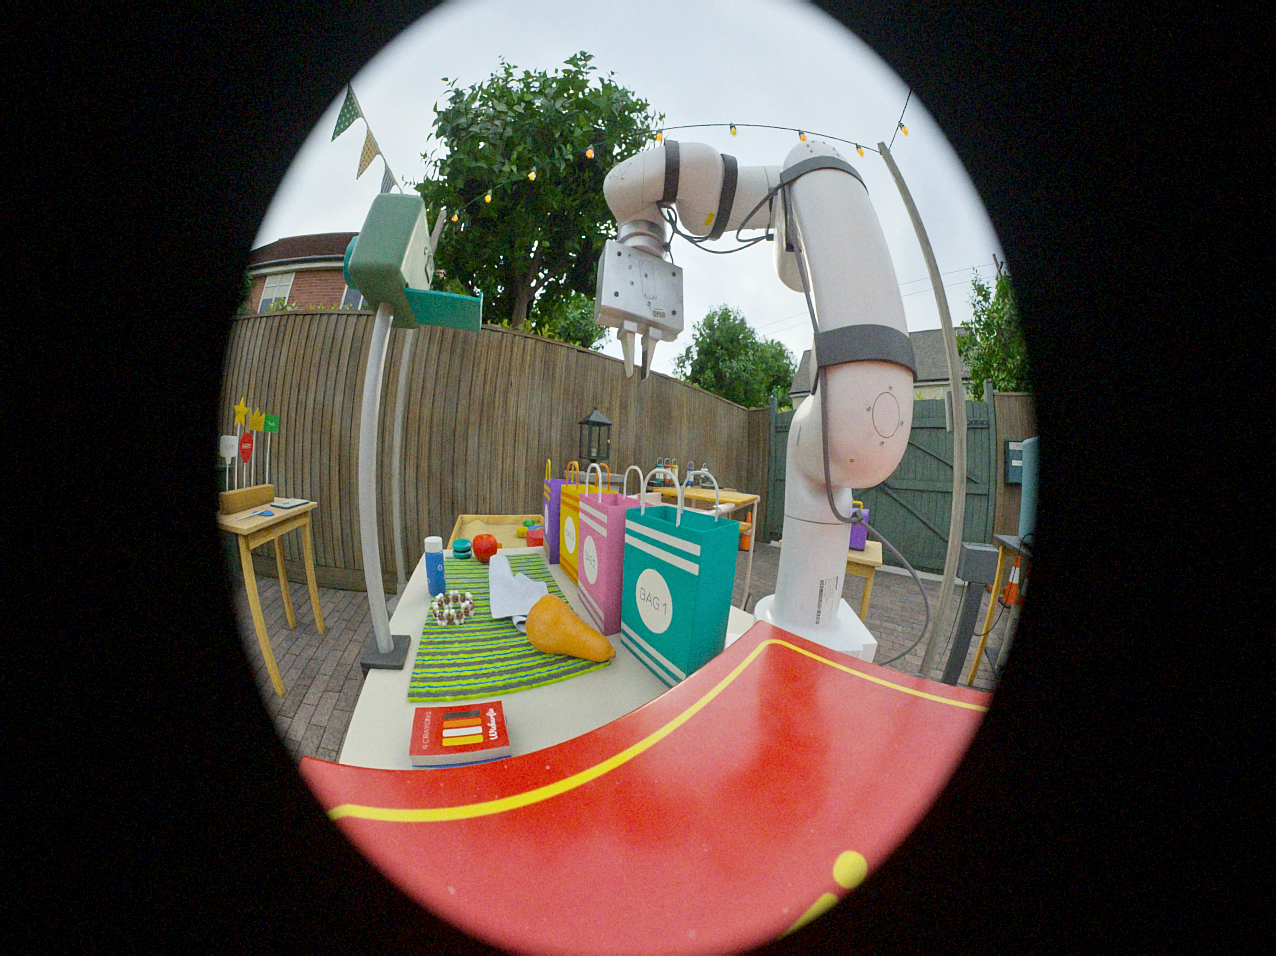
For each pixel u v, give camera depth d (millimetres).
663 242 290
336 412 1011
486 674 221
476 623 305
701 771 63
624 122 2719
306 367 799
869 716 57
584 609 408
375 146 346
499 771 55
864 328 99
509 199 2502
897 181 420
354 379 1087
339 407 1024
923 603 1078
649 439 2630
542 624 261
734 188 215
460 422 1615
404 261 155
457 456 1610
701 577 228
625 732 82
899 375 91
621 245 278
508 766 58
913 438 1699
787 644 130
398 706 133
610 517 341
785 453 3306
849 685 80
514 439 1858
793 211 136
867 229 91
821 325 126
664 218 264
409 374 1360
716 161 197
